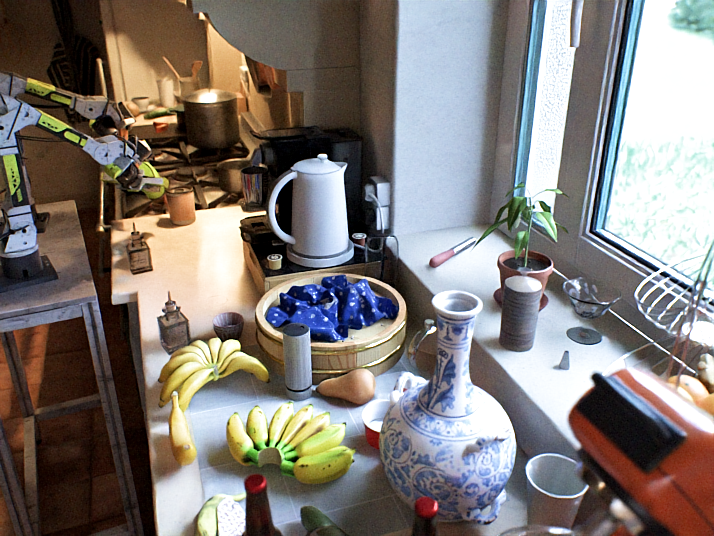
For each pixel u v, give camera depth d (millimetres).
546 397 1132
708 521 565
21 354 3099
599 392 609
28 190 1986
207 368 1296
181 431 1180
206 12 1626
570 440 1036
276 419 1176
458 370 964
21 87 1870
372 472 1139
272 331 1375
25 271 1739
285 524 1037
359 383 1273
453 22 1574
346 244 1680
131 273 1835
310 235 1625
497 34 1622
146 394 1344
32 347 3152
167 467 1154
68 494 2308
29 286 1695
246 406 1303
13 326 1600
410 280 1593
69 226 2054
